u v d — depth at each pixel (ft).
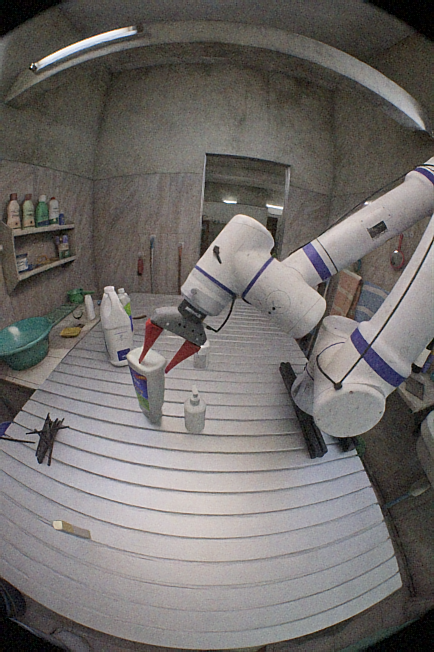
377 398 0.915
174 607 0.349
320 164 4.671
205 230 17.557
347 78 0.919
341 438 1.603
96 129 3.684
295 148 4.467
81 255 5.106
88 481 1.117
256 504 1.134
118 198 5.103
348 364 1.082
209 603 0.394
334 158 4.477
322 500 1.093
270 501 1.150
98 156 4.335
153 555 0.704
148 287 6.543
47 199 3.050
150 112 3.760
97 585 0.360
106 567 0.522
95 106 3.001
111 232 5.601
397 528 1.413
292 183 5.065
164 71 2.856
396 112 1.077
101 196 5.001
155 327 1.268
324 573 0.501
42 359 2.496
